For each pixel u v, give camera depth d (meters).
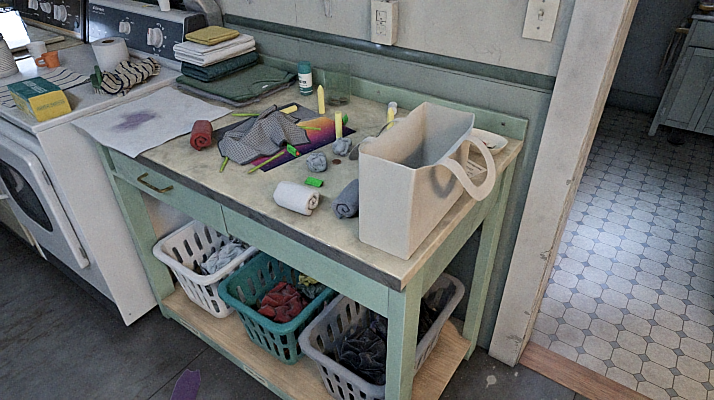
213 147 1.226
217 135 1.277
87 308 1.946
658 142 3.064
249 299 1.629
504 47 1.155
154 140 1.258
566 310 1.898
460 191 1.005
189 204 1.244
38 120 1.332
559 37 1.068
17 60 1.823
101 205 1.562
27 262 2.188
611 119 3.360
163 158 1.181
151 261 1.719
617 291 1.980
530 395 1.591
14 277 2.106
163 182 1.274
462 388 1.617
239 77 1.573
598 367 1.677
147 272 1.748
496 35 1.152
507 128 1.237
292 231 0.944
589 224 2.361
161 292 1.810
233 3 1.649
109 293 1.740
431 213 0.888
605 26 0.986
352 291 0.984
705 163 2.835
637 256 2.159
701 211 2.437
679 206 2.476
